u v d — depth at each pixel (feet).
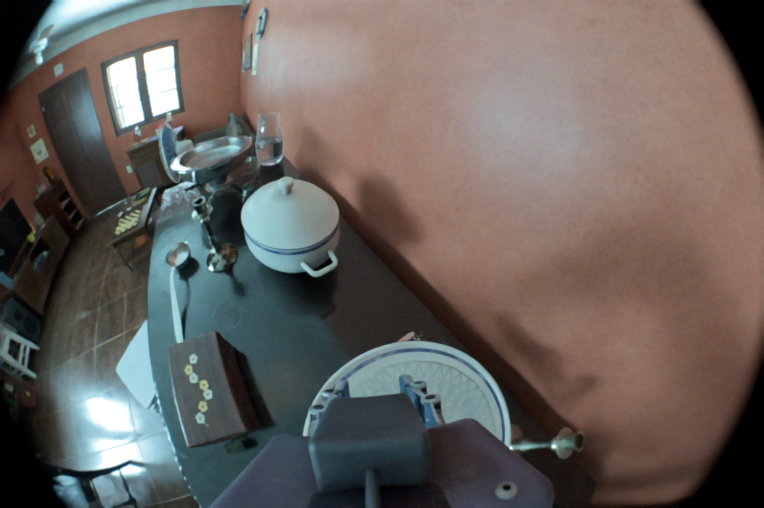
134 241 3.800
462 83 0.893
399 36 0.994
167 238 1.416
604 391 0.605
